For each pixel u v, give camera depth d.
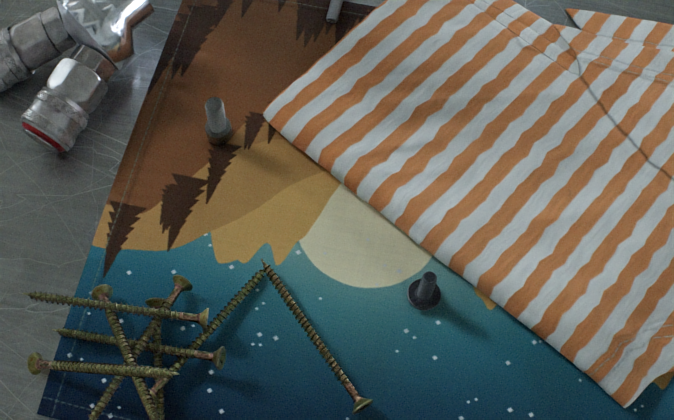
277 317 0.356
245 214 0.375
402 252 0.369
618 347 0.339
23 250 0.367
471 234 0.361
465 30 0.410
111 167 0.385
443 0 0.416
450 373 0.347
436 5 0.415
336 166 0.375
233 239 0.370
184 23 0.418
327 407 0.340
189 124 0.394
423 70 0.399
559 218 0.368
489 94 0.394
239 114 0.397
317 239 0.371
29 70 0.392
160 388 0.333
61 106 0.367
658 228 0.367
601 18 0.426
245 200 0.378
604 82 0.399
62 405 0.337
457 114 0.389
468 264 0.355
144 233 0.370
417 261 0.368
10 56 0.380
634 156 0.383
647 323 0.351
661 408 0.342
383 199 0.367
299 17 0.421
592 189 0.375
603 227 0.367
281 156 0.388
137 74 0.407
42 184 0.381
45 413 0.335
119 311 0.355
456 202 0.369
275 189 0.381
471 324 0.356
